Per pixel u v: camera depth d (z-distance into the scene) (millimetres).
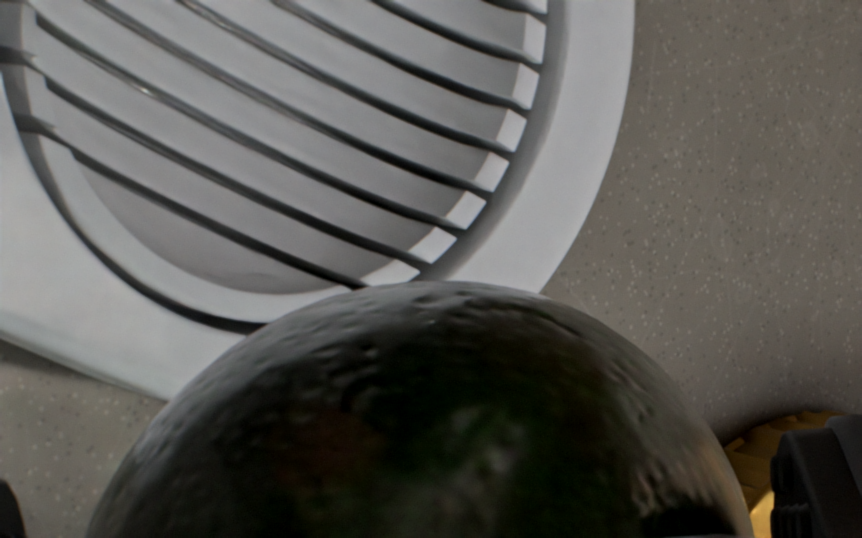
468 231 294
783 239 362
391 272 285
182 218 274
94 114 273
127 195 268
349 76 291
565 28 295
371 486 154
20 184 248
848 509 154
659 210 343
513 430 159
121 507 165
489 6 294
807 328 369
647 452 164
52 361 281
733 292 356
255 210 282
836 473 159
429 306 170
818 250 367
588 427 162
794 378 369
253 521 154
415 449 156
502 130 292
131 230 265
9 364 278
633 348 178
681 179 345
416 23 299
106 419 288
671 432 169
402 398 159
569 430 161
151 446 167
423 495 153
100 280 257
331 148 290
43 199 250
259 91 286
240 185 285
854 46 365
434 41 294
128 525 162
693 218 348
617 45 300
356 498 153
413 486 154
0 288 249
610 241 338
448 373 161
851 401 379
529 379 163
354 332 166
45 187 256
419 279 291
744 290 358
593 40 298
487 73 295
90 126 265
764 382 365
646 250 343
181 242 272
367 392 160
